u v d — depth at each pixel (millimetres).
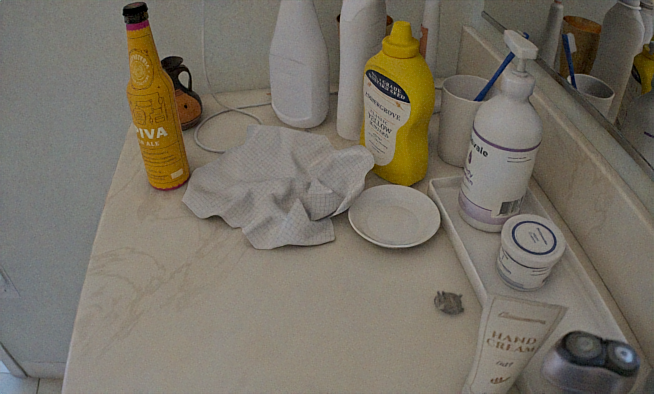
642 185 405
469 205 506
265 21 716
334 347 409
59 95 729
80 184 846
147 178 599
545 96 563
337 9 721
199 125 690
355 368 392
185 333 418
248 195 540
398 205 548
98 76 723
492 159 456
